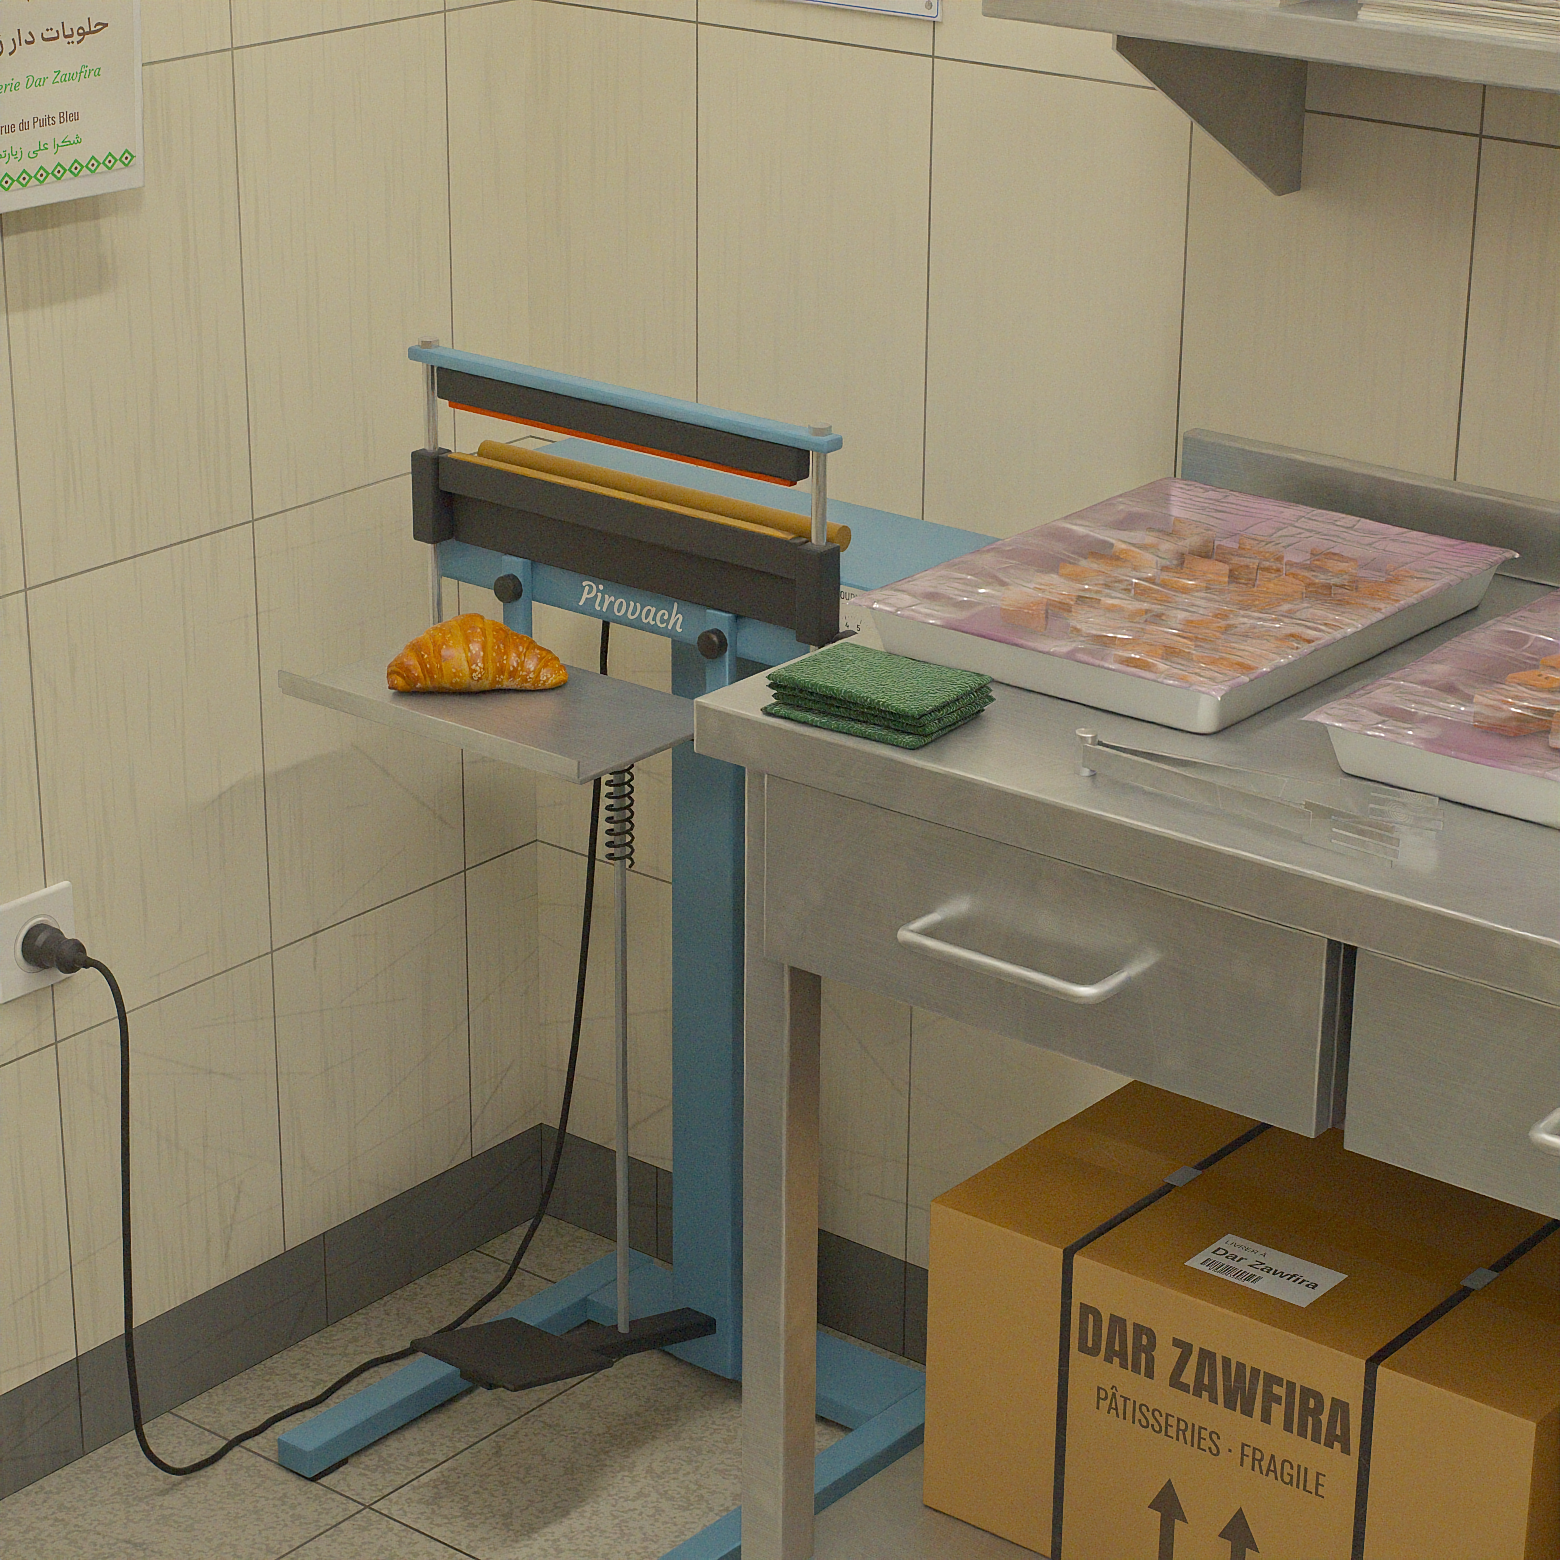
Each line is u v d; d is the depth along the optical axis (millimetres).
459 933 3523
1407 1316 2600
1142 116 2922
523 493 3044
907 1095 3368
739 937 3200
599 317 3343
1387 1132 2280
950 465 3138
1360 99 2796
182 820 3200
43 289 2943
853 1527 2821
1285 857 2273
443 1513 3205
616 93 3258
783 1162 2637
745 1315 2705
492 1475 3263
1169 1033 2366
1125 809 2346
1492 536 2799
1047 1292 2709
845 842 2496
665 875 3485
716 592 2961
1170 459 2995
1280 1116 2328
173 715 3163
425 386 3084
